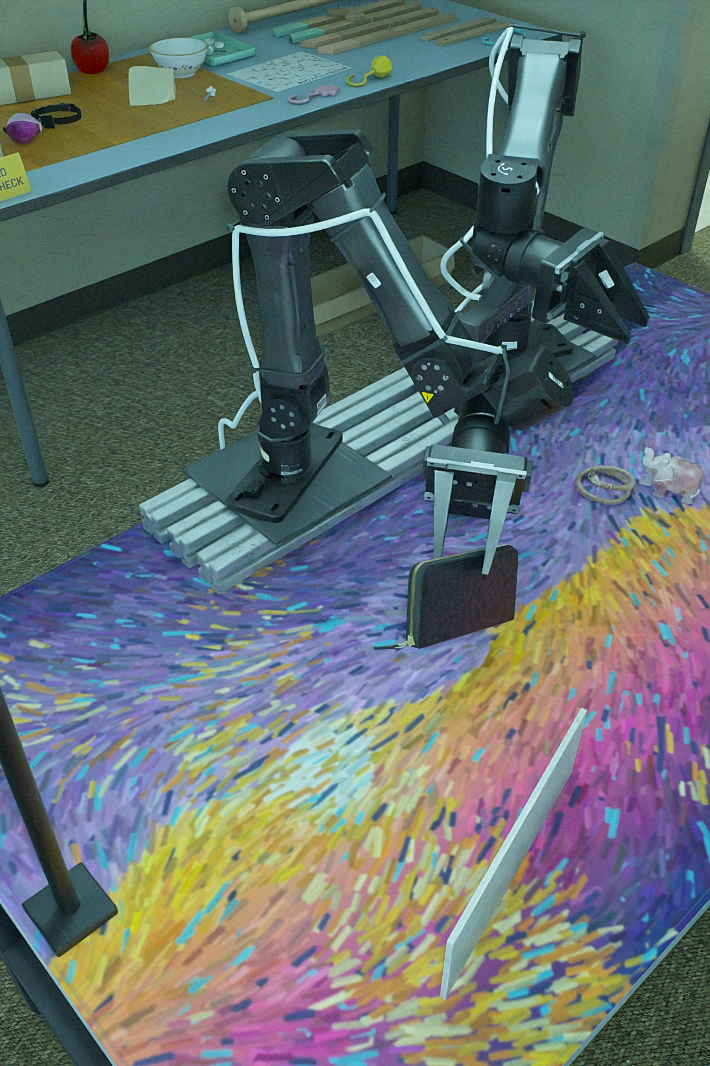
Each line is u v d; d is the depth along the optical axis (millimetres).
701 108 3130
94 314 3191
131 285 3234
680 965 1639
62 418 2776
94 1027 807
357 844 929
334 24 2955
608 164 3244
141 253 3202
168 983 834
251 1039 800
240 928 869
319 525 1236
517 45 1252
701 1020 1574
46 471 2601
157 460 2635
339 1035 803
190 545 1180
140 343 3067
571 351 1466
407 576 1191
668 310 1655
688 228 3432
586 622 1136
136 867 912
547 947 856
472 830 939
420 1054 792
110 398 2848
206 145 2312
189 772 987
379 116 3593
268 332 1105
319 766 992
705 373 1515
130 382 2908
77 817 950
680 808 957
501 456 1023
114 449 2671
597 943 859
